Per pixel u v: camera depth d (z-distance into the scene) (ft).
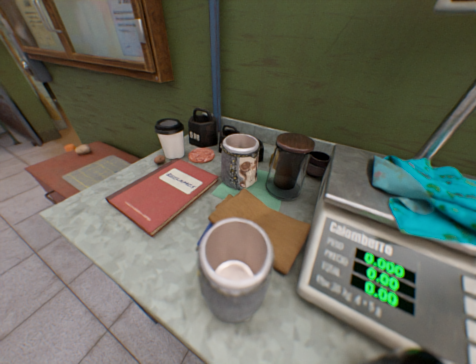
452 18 1.107
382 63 1.361
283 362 0.690
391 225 0.877
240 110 2.168
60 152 6.951
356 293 0.738
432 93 1.317
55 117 7.575
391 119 1.512
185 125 2.775
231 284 0.566
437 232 0.741
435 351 0.621
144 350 2.676
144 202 1.252
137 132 3.550
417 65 1.280
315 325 0.785
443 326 0.651
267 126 2.105
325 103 1.688
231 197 1.314
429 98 1.338
